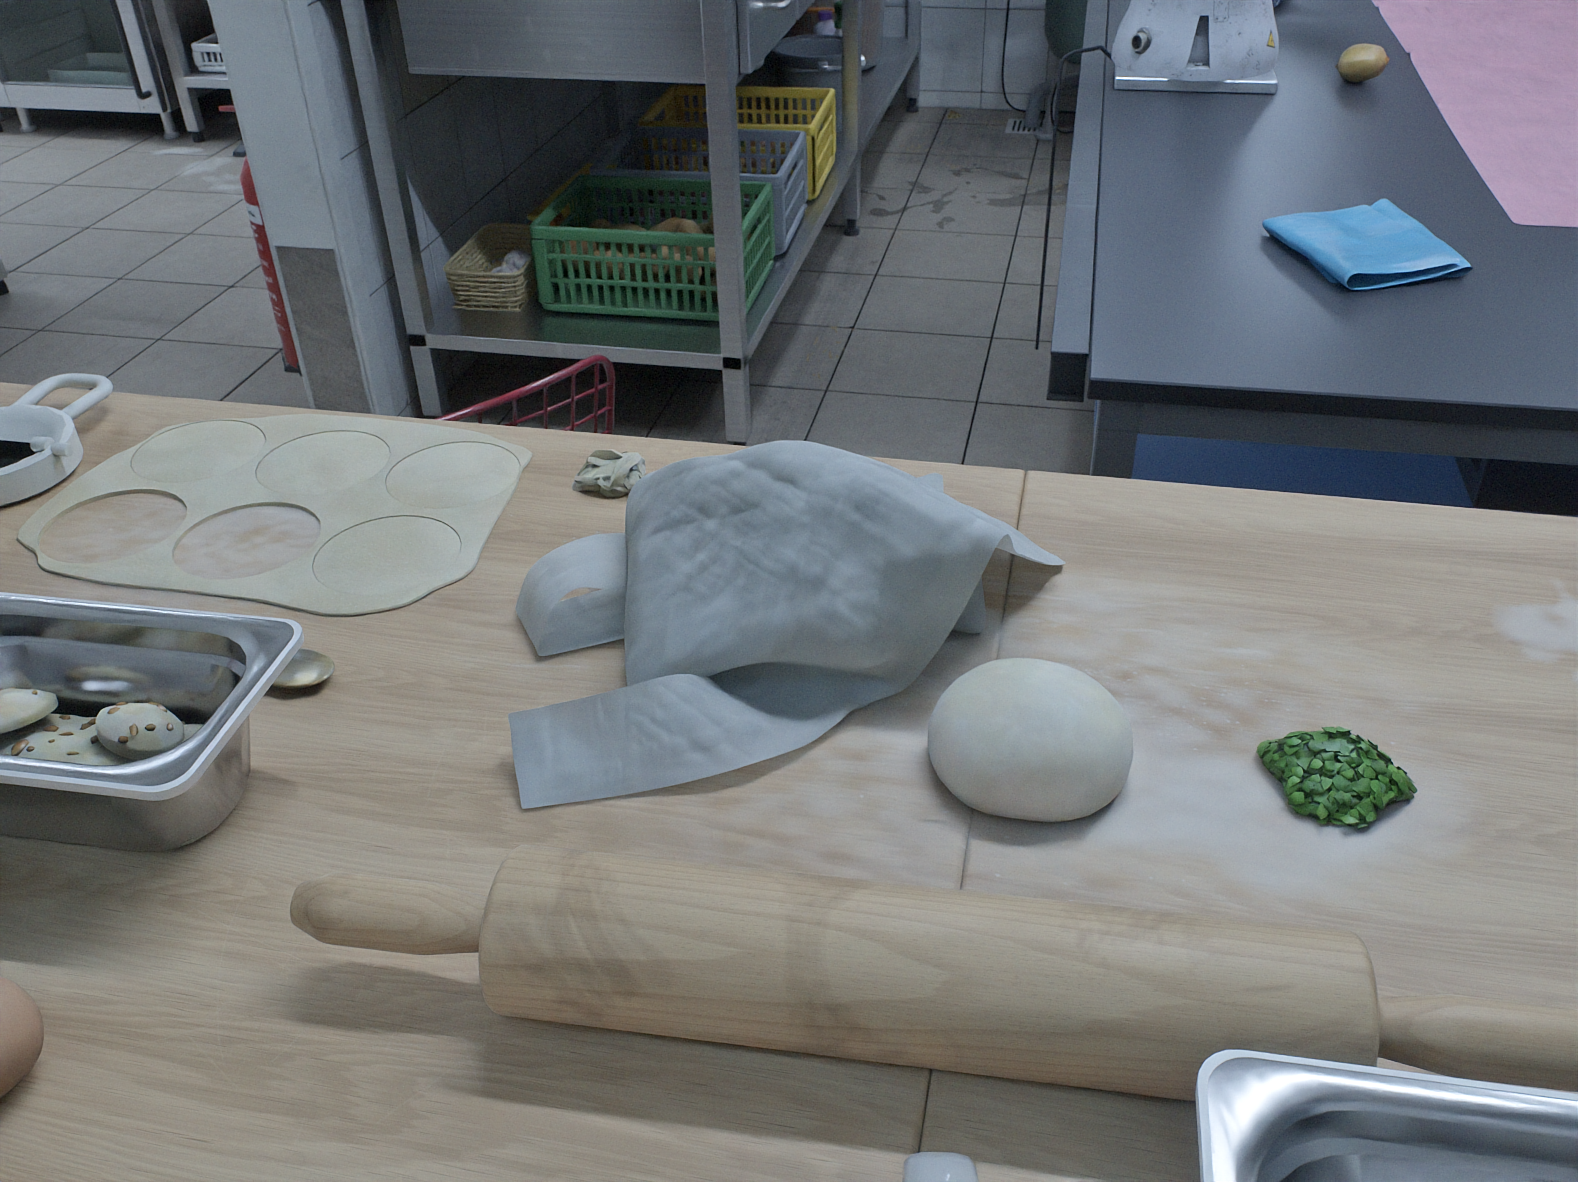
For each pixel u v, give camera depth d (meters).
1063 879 0.548
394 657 0.678
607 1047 0.489
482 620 0.701
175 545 0.763
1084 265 1.241
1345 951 0.441
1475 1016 0.440
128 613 0.601
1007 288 3.229
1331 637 0.671
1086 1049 0.439
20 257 3.555
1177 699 0.636
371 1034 0.496
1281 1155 0.354
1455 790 0.583
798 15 2.534
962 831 0.571
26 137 4.417
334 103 2.341
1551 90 1.628
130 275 3.435
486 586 0.726
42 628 0.609
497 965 0.466
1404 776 0.576
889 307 3.157
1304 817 0.572
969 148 4.080
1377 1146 0.357
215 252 3.548
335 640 0.690
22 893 0.556
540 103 3.188
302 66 2.219
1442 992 0.499
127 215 3.794
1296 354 1.076
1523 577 0.708
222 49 2.231
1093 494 0.785
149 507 0.801
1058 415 2.713
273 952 0.528
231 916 0.543
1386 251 1.199
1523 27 1.869
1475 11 1.939
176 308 3.260
